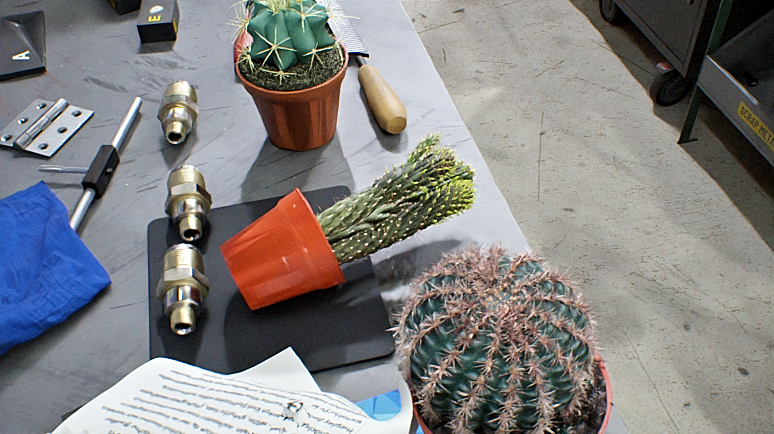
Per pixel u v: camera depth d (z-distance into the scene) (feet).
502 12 8.576
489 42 8.165
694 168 6.675
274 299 1.921
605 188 6.540
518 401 1.298
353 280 2.066
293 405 1.353
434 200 1.973
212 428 1.392
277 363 1.886
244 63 2.326
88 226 2.270
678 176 6.611
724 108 6.131
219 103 2.671
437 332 1.324
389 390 1.843
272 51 2.217
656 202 6.401
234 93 2.709
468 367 1.300
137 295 2.079
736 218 6.240
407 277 2.088
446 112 2.589
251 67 2.306
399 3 3.097
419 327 1.379
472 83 7.663
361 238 1.961
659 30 6.983
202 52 2.899
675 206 6.360
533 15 8.509
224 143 2.517
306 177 2.386
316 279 1.908
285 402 1.387
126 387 1.592
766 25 6.113
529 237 6.176
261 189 2.356
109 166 2.392
